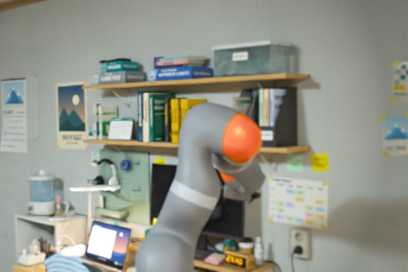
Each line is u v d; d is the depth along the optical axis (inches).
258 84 95.57
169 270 60.64
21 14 154.40
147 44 120.66
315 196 94.10
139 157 122.81
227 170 69.06
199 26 110.39
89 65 134.63
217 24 107.27
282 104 91.95
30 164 153.99
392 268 85.58
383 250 86.45
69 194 142.07
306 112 94.78
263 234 101.70
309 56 94.01
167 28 116.40
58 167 144.94
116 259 110.83
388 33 84.71
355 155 89.03
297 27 95.38
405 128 83.43
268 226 100.89
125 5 125.04
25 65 153.94
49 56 145.94
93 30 133.11
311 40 93.65
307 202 95.18
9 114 160.42
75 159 139.81
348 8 88.96
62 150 143.46
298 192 96.31
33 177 136.89
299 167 96.00
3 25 161.13
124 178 126.47
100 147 132.88
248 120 61.07
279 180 98.86
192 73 103.18
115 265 110.56
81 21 136.15
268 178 100.52
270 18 99.03
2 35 161.71
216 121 61.27
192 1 111.41
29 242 141.53
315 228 94.39
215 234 102.49
